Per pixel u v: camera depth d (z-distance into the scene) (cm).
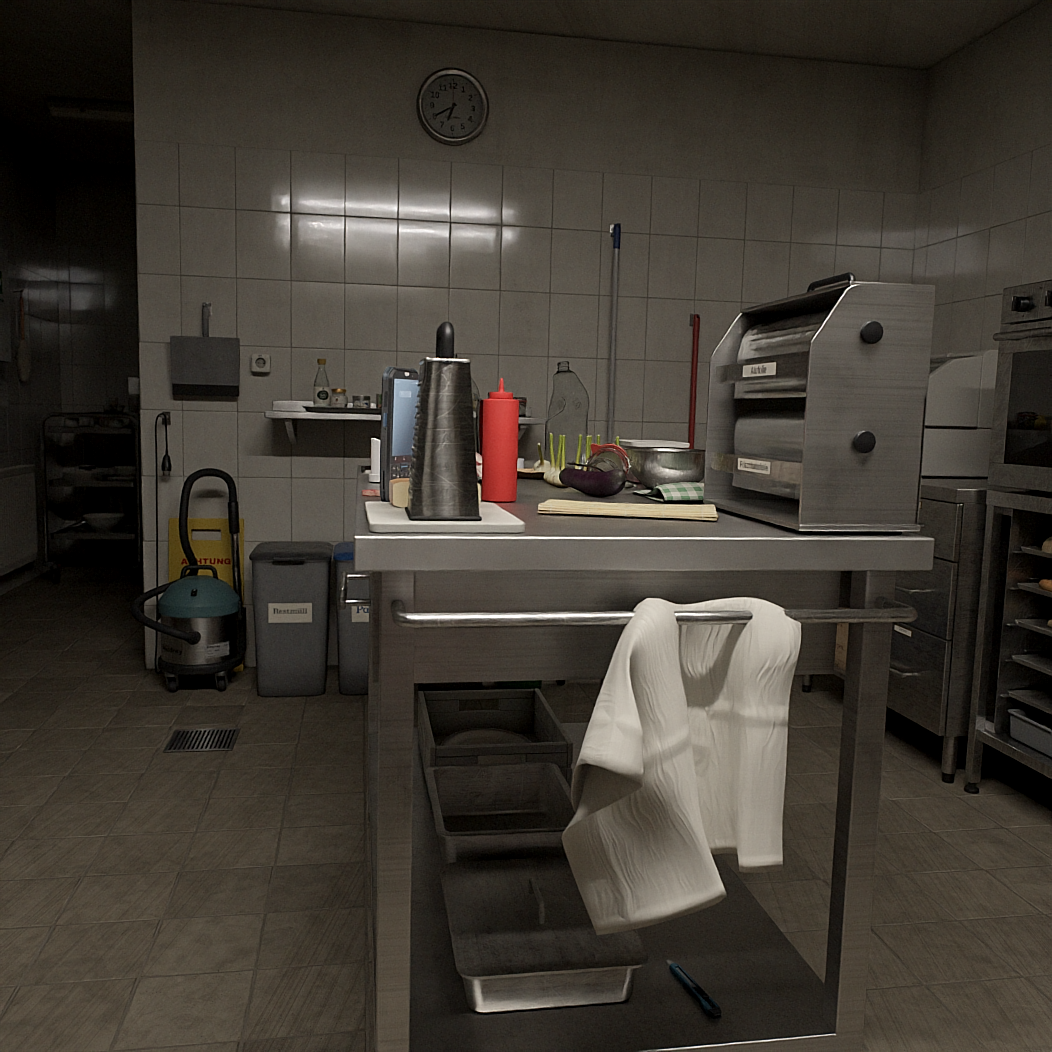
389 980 115.5
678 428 401.7
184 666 339.6
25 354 527.8
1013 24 347.9
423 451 110.7
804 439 114.8
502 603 117.2
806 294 124.4
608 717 100.2
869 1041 162.3
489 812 192.7
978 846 238.3
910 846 237.2
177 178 357.9
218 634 343.5
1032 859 232.0
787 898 209.9
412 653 111.2
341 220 369.4
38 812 244.1
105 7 358.7
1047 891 216.2
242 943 186.8
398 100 367.7
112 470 620.8
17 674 365.2
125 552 628.2
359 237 371.3
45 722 312.0
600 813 106.9
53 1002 167.0
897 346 115.3
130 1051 155.0
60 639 420.0
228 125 358.7
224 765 278.6
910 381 116.1
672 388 399.3
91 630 438.5
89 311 607.2
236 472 374.0
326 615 345.6
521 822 189.2
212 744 294.8
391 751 112.1
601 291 389.5
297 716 324.6
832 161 399.1
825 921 200.9
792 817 252.7
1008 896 213.4
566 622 105.0
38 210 565.6
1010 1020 169.1
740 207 394.9
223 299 365.7
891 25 356.4
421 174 372.3
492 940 134.4
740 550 113.2
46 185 579.7
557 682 370.6
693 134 388.1
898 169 404.3
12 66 425.0
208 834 233.8
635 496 166.2
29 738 296.7
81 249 602.2
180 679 360.1
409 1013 116.6
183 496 343.7
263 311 368.6
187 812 246.0
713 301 397.8
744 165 393.1
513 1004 129.2
